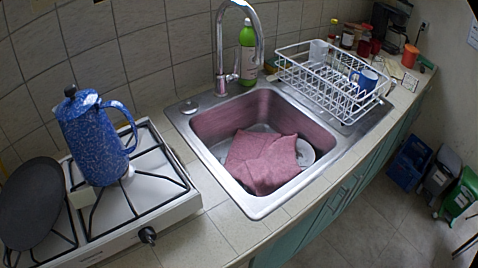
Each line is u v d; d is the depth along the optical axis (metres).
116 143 0.450
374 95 0.855
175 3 0.649
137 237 0.443
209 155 0.662
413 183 1.454
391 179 1.650
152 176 0.524
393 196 1.534
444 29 1.071
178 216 0.487
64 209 0.441
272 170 0.717
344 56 1.108
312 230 0.985
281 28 0.974
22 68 0.443
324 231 1.394
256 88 0.892
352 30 1.191
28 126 0.541
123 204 0.468
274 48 1.024
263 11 0.864
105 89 0.675
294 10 0.951
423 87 0.988
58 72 0.537
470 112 1.108
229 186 0.591
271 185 0.688
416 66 1.177
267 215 0.535
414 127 1.677
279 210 0.544
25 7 0.354
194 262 0.453
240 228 0.513
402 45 1.330
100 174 0.431
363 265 1.189
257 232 0.506
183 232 0.503
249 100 0.900
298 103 0.829
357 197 1.560
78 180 0.504
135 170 0.489
